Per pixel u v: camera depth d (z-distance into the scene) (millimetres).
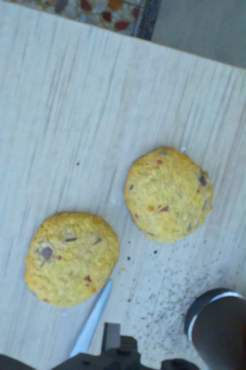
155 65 423
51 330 460
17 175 414
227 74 444
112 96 420
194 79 437
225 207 479
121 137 431
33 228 430
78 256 417
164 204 427
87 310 465
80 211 438
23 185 417
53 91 405
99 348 480
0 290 436
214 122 453
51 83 402
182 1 1180
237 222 488
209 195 441
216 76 442
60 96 407
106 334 223
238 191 479
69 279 419
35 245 420
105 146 429
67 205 433
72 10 1304
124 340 231
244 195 482
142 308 482
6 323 445
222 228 484
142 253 466
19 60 391
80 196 434
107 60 411
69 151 421
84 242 418
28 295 444
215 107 449
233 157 468
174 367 190
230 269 500
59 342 466
